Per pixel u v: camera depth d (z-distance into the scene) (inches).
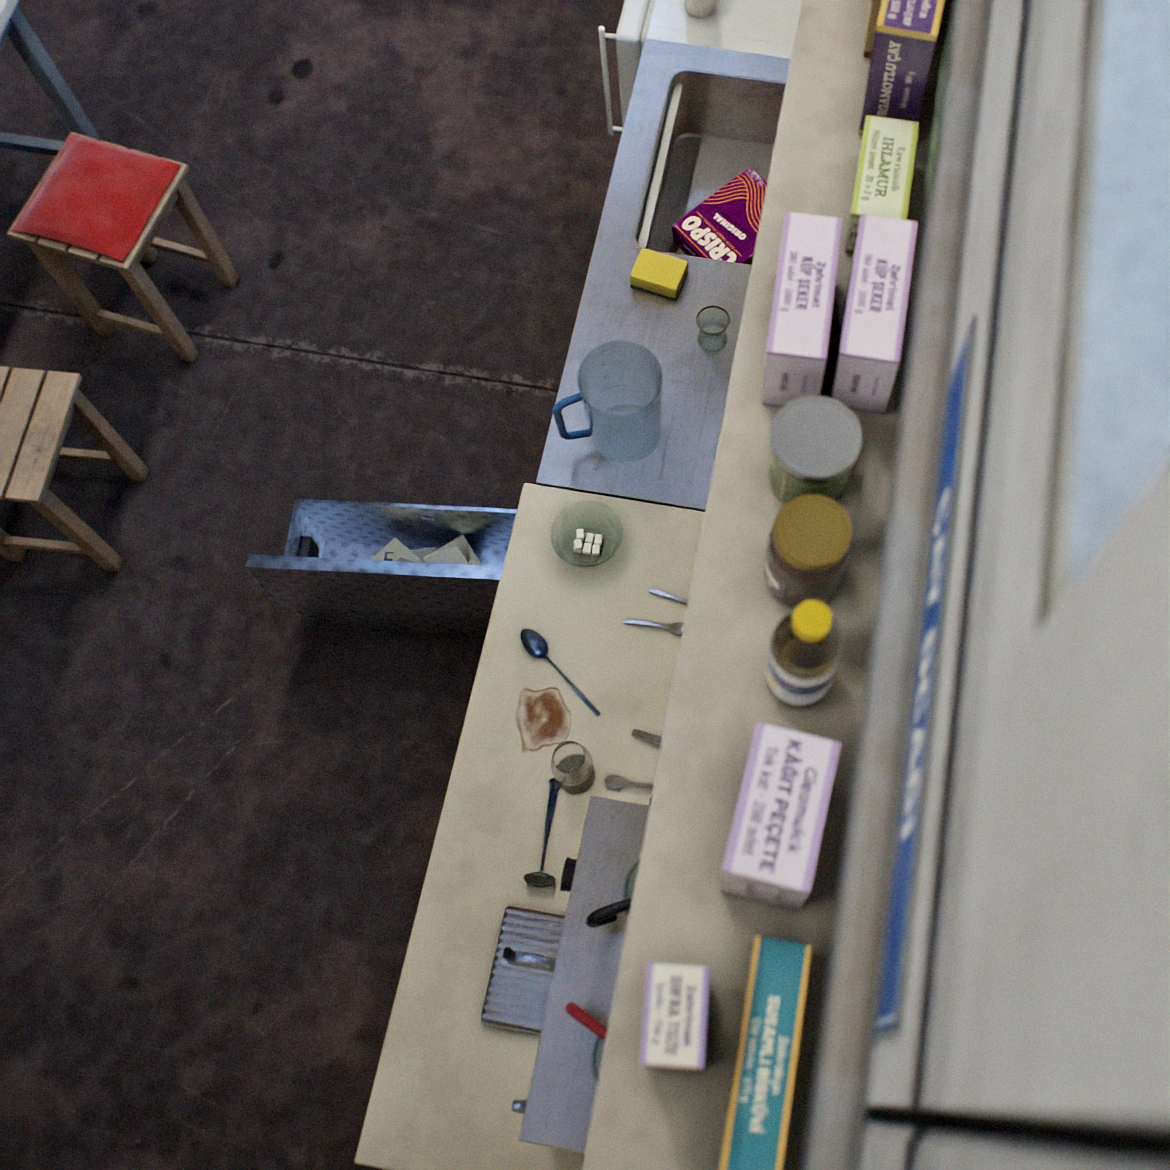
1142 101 27.07
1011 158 37.24
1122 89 27.20
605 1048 47.00
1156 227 25.85
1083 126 27.38
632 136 103.87
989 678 27.07
